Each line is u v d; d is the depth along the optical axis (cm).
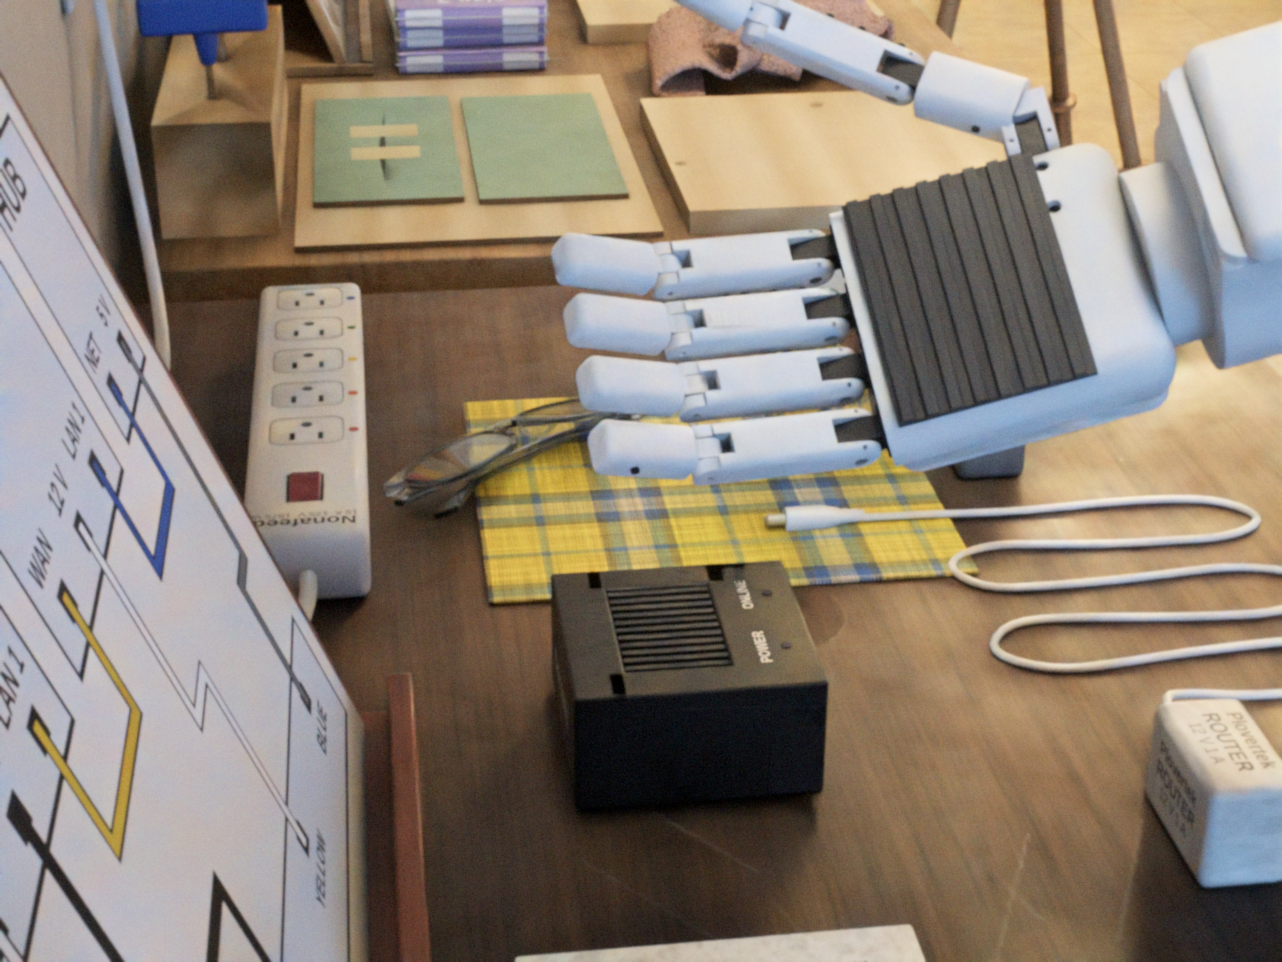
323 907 64.1
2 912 42.4
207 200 126.8
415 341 113.7
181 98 129.3
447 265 125.1
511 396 107.4
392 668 84.1
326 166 137.4
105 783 50.7
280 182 133.0
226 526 71.0
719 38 153.2
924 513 95.1
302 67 158.0
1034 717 81.2
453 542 93.5
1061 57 315.7
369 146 141.2
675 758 74.5
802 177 133.7
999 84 63.0
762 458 59.8
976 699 82.3
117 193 129.7
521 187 133.8
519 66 160.0
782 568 81.2
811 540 93.4
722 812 75.6
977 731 80.3
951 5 282.2
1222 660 84.9
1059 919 70.3
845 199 129.9
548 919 70.2
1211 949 68.9
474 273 125.6
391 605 88.5
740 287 62.7
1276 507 96.9
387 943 67.5
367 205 131.7
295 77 158.3
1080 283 59.9
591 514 95.5
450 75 159.2
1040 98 62.9
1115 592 89.8
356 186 133.9
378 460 100.8
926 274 60.7
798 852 73.5
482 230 127.9
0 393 54.6
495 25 158.4
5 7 93.0
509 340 113.8
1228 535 93.9
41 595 51.6
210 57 127.5
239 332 114.7
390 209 131.2
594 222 129.3
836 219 62.5
